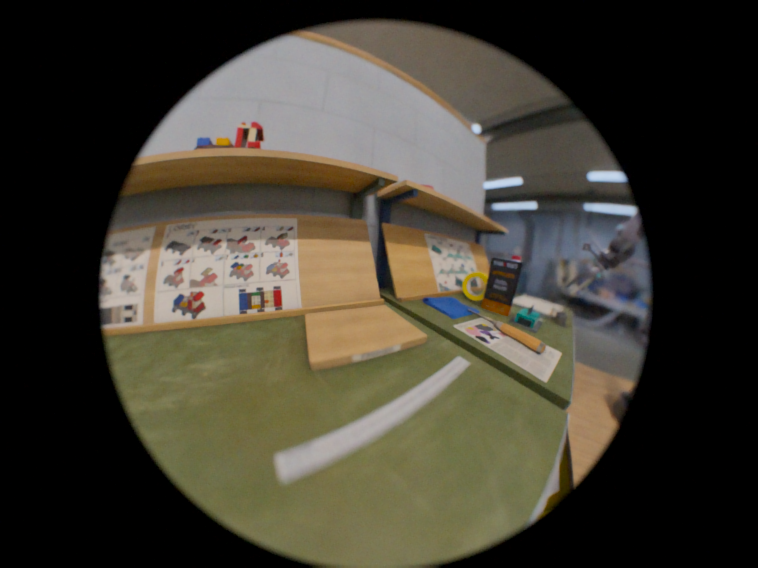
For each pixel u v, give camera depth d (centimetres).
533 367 21.5
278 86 28.0
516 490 6.3
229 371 17.8
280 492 6.9
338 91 37.3
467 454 10.7
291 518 5.4
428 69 84.5
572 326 37.2
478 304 56.6
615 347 127.0
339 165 32.3
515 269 41.6
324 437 12.4
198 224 30.1
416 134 58.0
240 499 5.4
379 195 55.9
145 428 5.8
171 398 10.4
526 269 482.6
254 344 25.1
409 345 28.6
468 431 13.0
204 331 25.4
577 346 150.5
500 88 82.0
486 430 12.8
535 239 435.7
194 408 10.8
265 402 14.9
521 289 473.5
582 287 29.6
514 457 9.2
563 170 164.6
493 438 11.7
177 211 28.2
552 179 206.6
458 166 75.9
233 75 19.0
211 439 8.8
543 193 275.8
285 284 40.1
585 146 91.5
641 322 143.9
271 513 5.3
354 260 51.2
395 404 17.0
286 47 20.8
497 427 12.8
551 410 12.8
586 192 182.4
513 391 17.4
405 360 25.4
